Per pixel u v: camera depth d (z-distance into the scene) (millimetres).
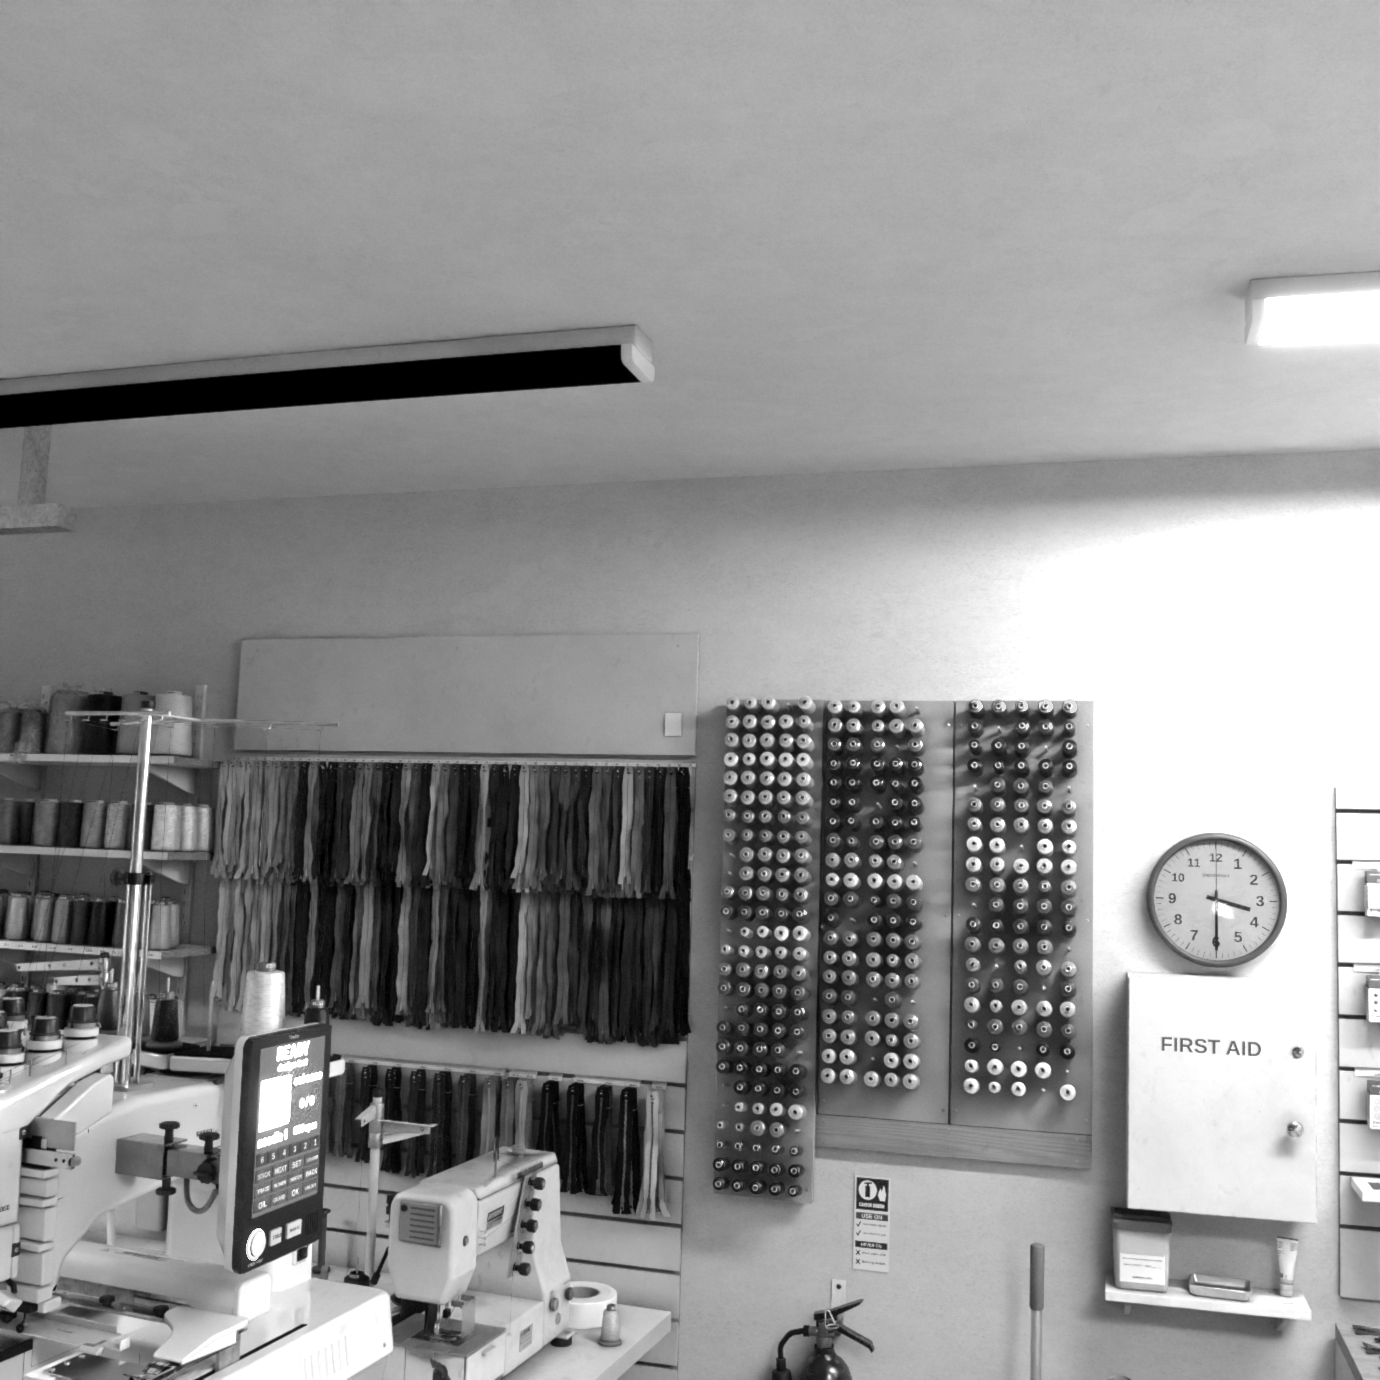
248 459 3313
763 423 2914
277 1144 1666
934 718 3128
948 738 3114
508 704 3422
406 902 3400
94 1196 1711
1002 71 1559
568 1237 3227
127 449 3251
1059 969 2991
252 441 3158
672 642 3322
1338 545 2947
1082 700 3060
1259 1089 2732
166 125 1732
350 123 1719
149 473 3469
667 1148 3186
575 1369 2738
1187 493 3047
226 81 1625
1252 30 1458
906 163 1781
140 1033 1852
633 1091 3189
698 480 3369
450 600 3519
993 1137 2987
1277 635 2961
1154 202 1862
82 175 1871
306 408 2899
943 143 1726
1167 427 2847
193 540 3757
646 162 1801
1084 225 1940
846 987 3114
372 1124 2875
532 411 2879
